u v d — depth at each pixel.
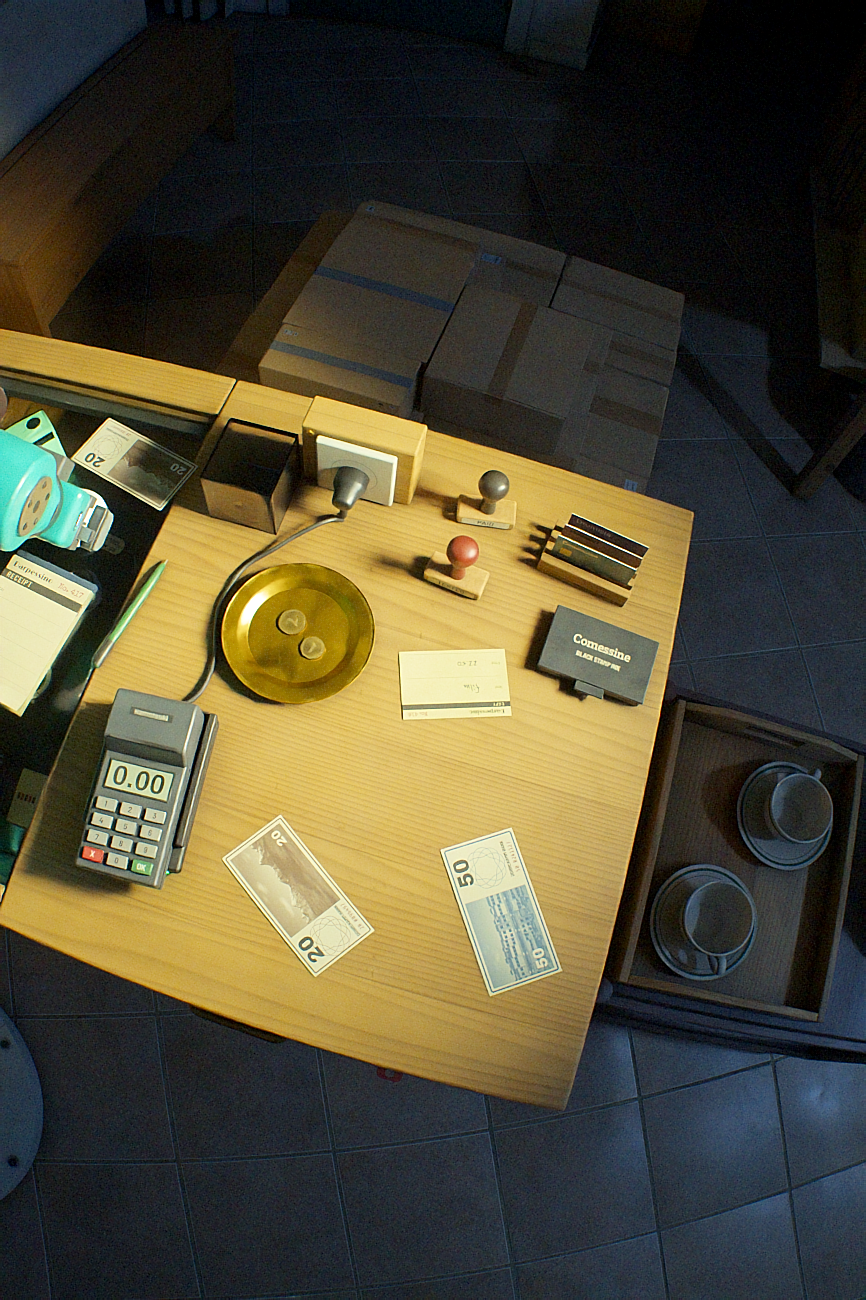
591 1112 1.487
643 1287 1.336
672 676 1.869
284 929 0.725
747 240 2.530
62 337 2.111
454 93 2.733
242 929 0.722
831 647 1.938
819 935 0.976
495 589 0.877
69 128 1.857
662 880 0.992
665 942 0.947
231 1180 1.375
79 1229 1.292
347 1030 0.696
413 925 0.738
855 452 2.040
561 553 0.865
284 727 0.800
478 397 1.383
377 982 0.715
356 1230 1.357
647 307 1.793
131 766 0.721
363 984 0.713
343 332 1.400
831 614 1.975
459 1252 1.353
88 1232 1.293
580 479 0.941
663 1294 1.330
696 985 0.943
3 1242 1.259
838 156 2.426
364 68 2.772
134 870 0.684
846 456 2.088
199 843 0.749
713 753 1.062
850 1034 0.933
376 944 0.728
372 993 0.711
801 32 3.433
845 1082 1.529
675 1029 1.428
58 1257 1.262
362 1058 0.687
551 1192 1.415
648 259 2.421
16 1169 1.287
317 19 2.945
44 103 1.863
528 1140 1.457
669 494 2.064
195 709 0.729
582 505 0.927
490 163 2.552
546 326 1.444
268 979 0.707
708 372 2.249
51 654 0.795
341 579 0.850
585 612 0.876
